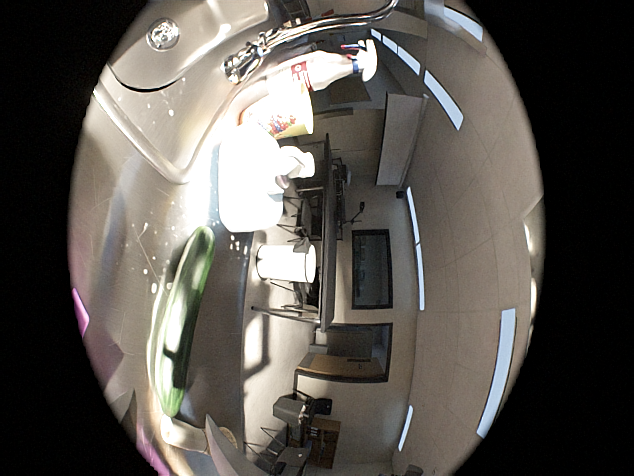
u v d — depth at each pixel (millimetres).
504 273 341
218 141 176
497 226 472
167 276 104
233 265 215
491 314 432
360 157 3155
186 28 118
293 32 174
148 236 84
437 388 968
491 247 560
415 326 2197
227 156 164
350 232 3263
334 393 2265
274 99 189
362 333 3762
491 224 562
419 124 1661
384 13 107
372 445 1477
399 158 2446
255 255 1666
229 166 164
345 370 2634
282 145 2423
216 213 182
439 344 1286
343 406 2102
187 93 106
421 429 839
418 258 2438
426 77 1185
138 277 69
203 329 143
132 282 61
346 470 1199
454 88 697
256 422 1193
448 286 1334
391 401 1815
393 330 2347
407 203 2977
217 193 183
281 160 165
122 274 50
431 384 1152
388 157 2504
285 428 1907
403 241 2811
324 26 161
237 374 187
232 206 167
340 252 3197
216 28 215
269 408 1550
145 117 60
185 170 126
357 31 2789
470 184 863
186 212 133
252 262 1603
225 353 172
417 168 2271
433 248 1842
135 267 66
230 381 168
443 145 1292
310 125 248
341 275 3039
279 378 1986
